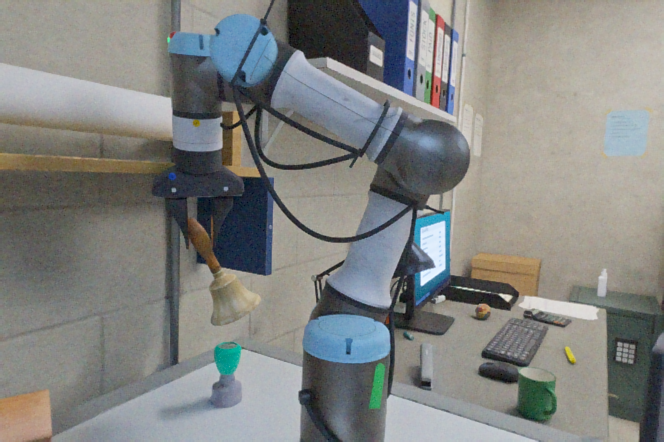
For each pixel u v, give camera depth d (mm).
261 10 1124
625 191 2858
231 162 841
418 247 1012
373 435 441
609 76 2863
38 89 574
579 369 1354
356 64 1106
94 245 804
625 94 2827
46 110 587
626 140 2837
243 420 676
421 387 1177
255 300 685
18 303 708
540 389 1042
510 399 1148
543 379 1105
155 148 894
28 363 729
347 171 1571
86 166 575
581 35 2927
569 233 3032
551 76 3028
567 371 1336
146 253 897
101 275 821
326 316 494
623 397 2526
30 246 715
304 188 1353
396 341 1513
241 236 934
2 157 496
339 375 425
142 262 891
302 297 1395
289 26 1201
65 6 731
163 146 910
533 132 3105
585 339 1618
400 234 550
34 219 717
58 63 728
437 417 707
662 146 2749
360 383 427
